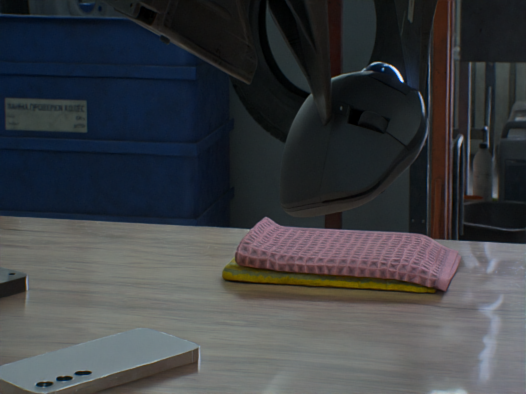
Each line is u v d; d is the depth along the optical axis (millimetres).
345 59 4907
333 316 1203
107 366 1050
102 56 4495
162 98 4473
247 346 1126
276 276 1297
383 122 919
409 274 1271
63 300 1251
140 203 4528
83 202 4565
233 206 5047
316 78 941
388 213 4941
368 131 922
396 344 1130
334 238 1363
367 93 933
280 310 1220
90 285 1297
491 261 1375
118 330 1167
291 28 960
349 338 1145
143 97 4485
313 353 1109
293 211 967
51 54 4527
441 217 4001
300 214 964
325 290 1279
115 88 4499
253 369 1073
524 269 1347
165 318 1198
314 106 957
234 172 5032
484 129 5088
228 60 887
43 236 1475
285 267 1294
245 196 5034
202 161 4563
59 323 1186
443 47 3944
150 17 841
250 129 5002
